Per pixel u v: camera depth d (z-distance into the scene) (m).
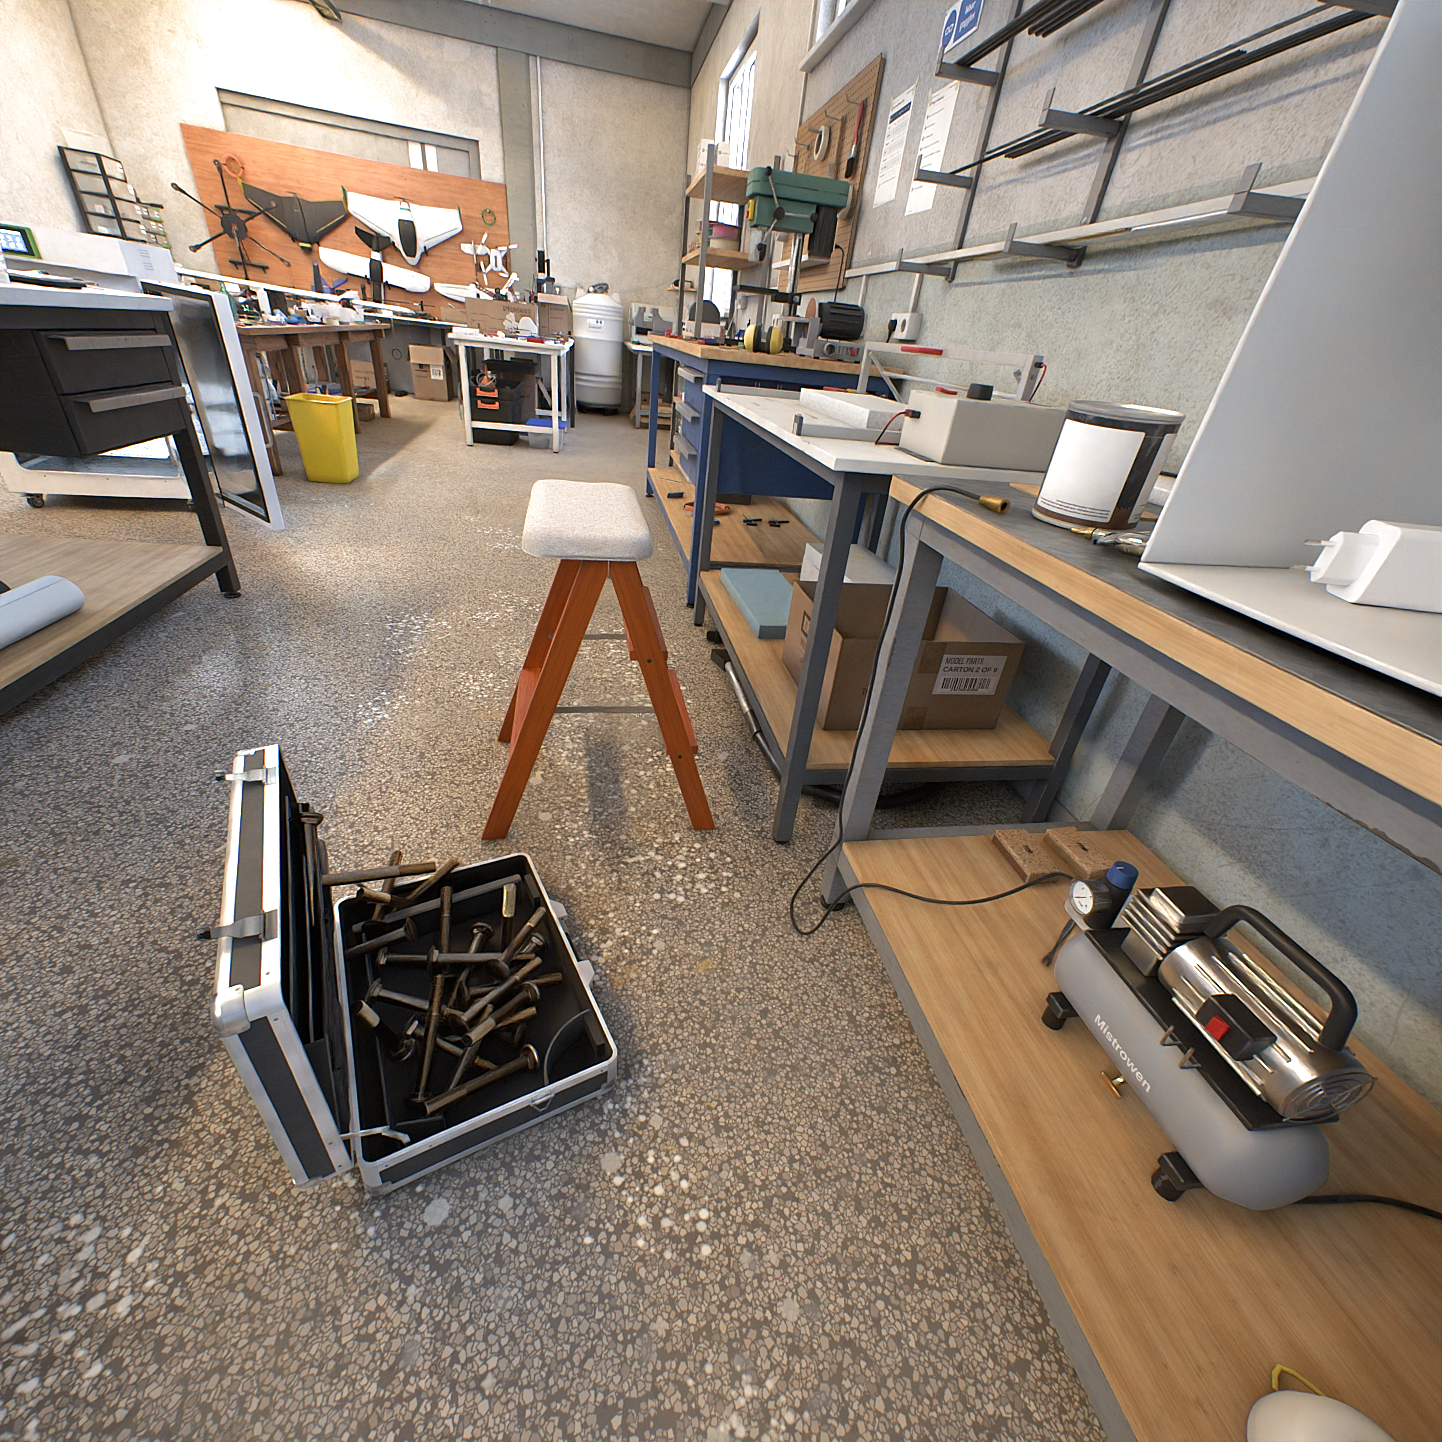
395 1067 0.942
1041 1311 0.787
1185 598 0.534
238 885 0.707
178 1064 0.928
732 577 2.204
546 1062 0.907
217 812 1.362
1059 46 1.600
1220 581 0.536
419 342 7.408
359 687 1.846
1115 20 1.441
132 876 1.201
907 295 2.300
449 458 4.662
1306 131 1.069
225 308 2.310
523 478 4.341
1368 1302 0.680
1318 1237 0.723
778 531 3.075
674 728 1.316
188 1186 0.810
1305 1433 0.554
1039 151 1.656
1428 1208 0.764
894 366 2.395
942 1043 0.872
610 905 1.252
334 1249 0.769
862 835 1.205
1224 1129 0.676
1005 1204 0.748
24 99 5.332
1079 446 0.690
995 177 1.824
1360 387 0.518
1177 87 1.228
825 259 3.004
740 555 2.680
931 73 2.163
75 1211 0.784
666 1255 0.791
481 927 1.119
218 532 2.161
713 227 3.956
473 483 4.082
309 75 6.229
